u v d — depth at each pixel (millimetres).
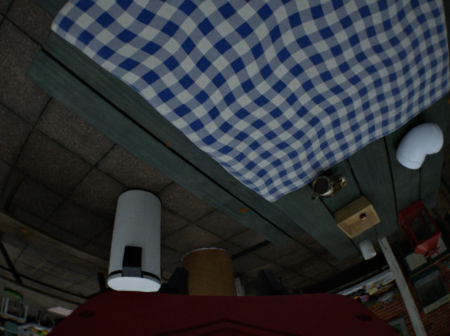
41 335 2927
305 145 656
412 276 3286
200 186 1171
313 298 76
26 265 2558
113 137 895
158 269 1482
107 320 56
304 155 684
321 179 711
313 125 609
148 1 350
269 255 2977
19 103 1095
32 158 1393
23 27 815
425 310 2844
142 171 1653
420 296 3025
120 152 1505
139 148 955
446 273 3197
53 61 630
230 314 66
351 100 564
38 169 1471
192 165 1078
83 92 737
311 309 68
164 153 994
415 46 457
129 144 932
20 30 819
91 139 1391
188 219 2141
